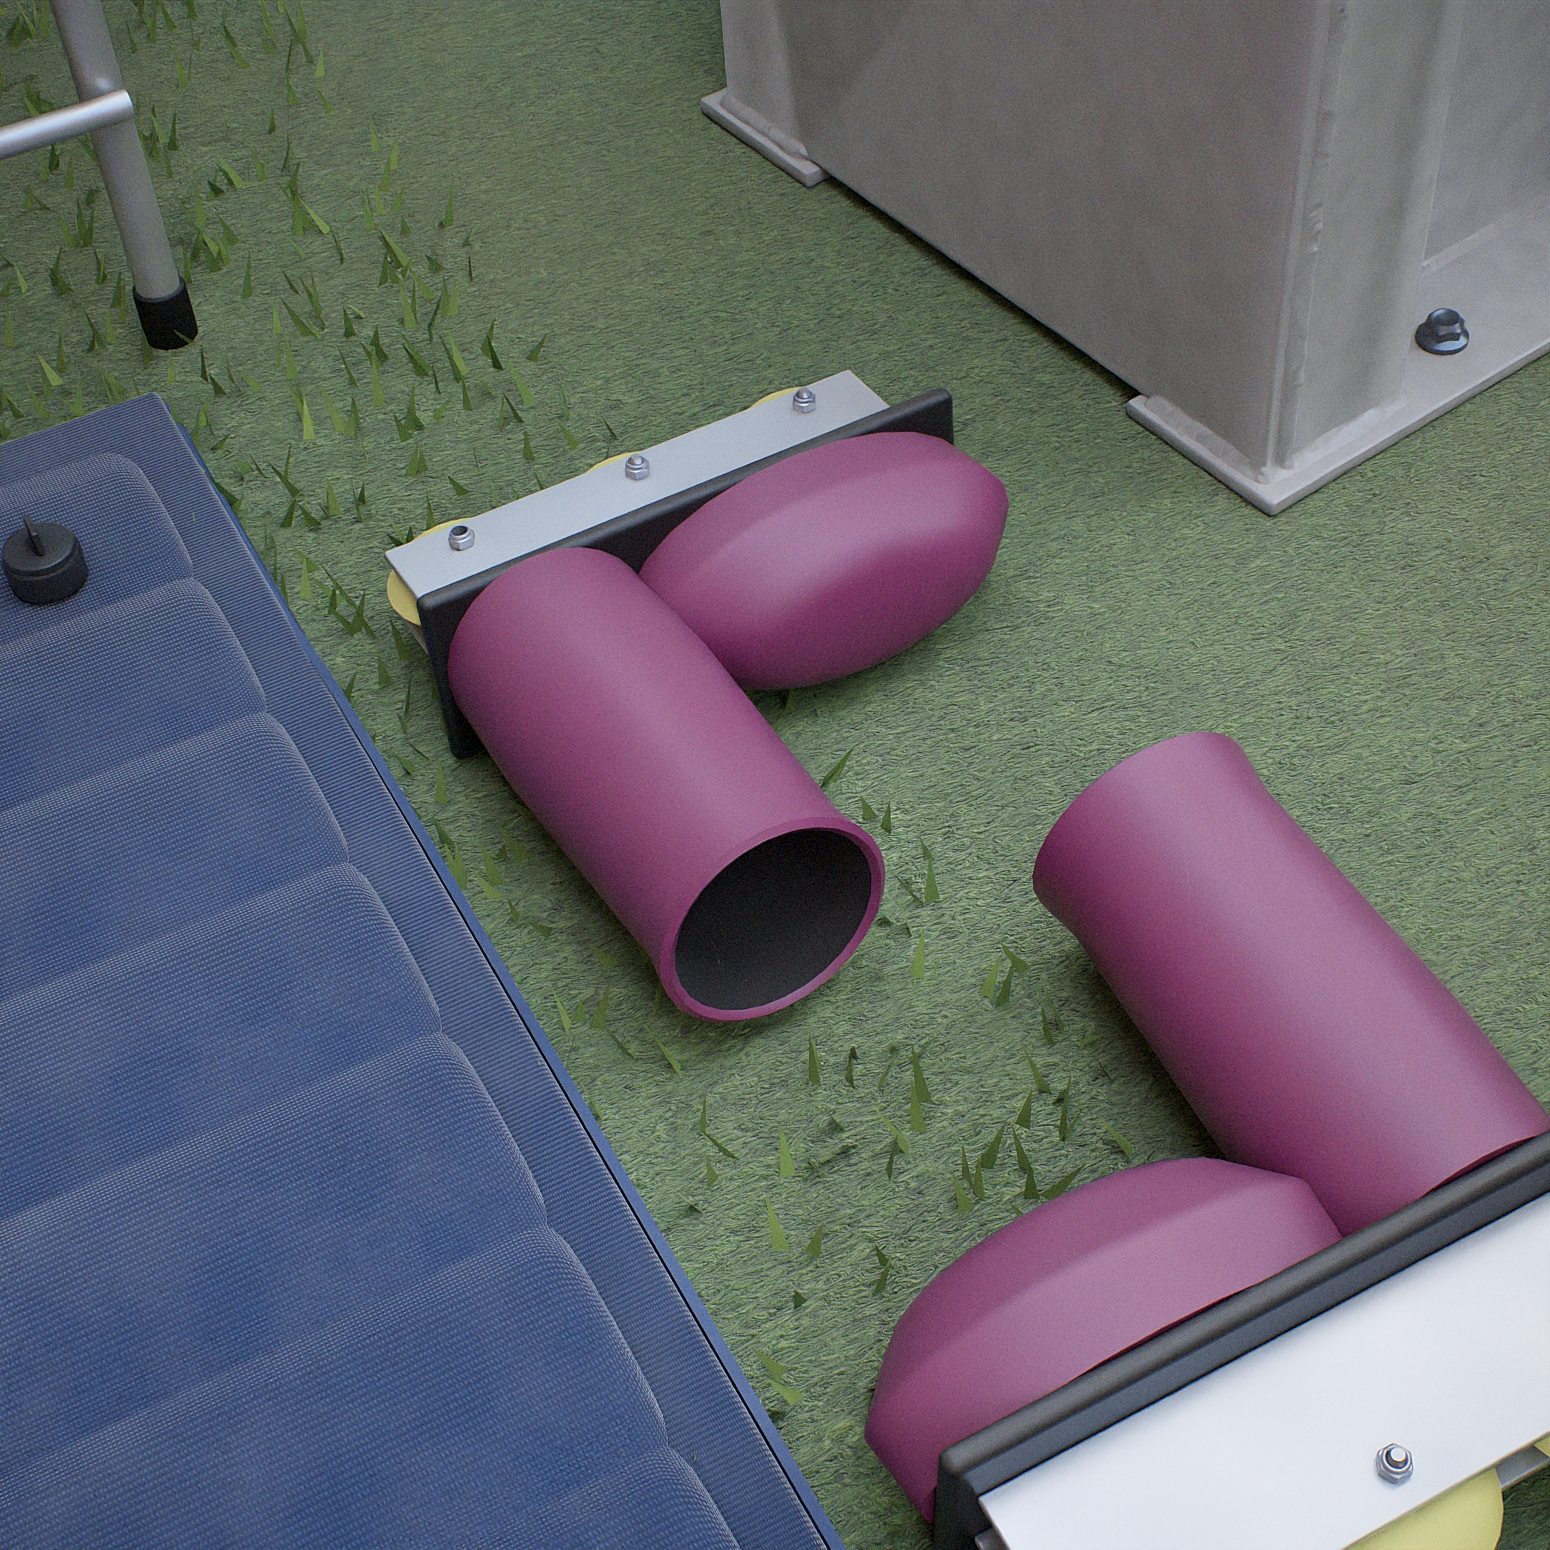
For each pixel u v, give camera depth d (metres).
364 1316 0.840
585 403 1.205
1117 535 1.121
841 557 1.003
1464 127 1.175
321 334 1.254
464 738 1.034
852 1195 0.893
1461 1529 0.746
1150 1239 0.768
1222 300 1.087
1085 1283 0.760
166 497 1.139
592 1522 0.783
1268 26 0.979
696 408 1.198
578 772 0.925
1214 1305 0.759
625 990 0.961
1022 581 1.104
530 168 1.344
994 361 1.210
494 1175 0.873
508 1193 0.868
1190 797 0.875
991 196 1.193
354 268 1.290
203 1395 0.822
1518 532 1.108
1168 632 1.078
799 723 1.052
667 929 0.875
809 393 1.098
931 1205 0.888
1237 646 1.069
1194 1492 0.746
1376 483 1.136
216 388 1.222
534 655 0.959
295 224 1.311
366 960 0.941
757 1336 0.856
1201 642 1.072
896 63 1.204
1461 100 1.161
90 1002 0.935
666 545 1.022
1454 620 1.073
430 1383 0.818
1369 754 1.023
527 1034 0.923
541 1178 0.878
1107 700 1.052
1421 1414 0.759
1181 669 1.062
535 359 1.229
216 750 1.021
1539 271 1.221
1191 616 1.083
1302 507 1.127
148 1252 0.858
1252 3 0.980
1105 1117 0.909
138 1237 0.863
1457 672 1.052
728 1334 0.857
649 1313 0.839
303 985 0.934
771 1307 0.863
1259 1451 0.754
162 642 1.065
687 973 0.919
